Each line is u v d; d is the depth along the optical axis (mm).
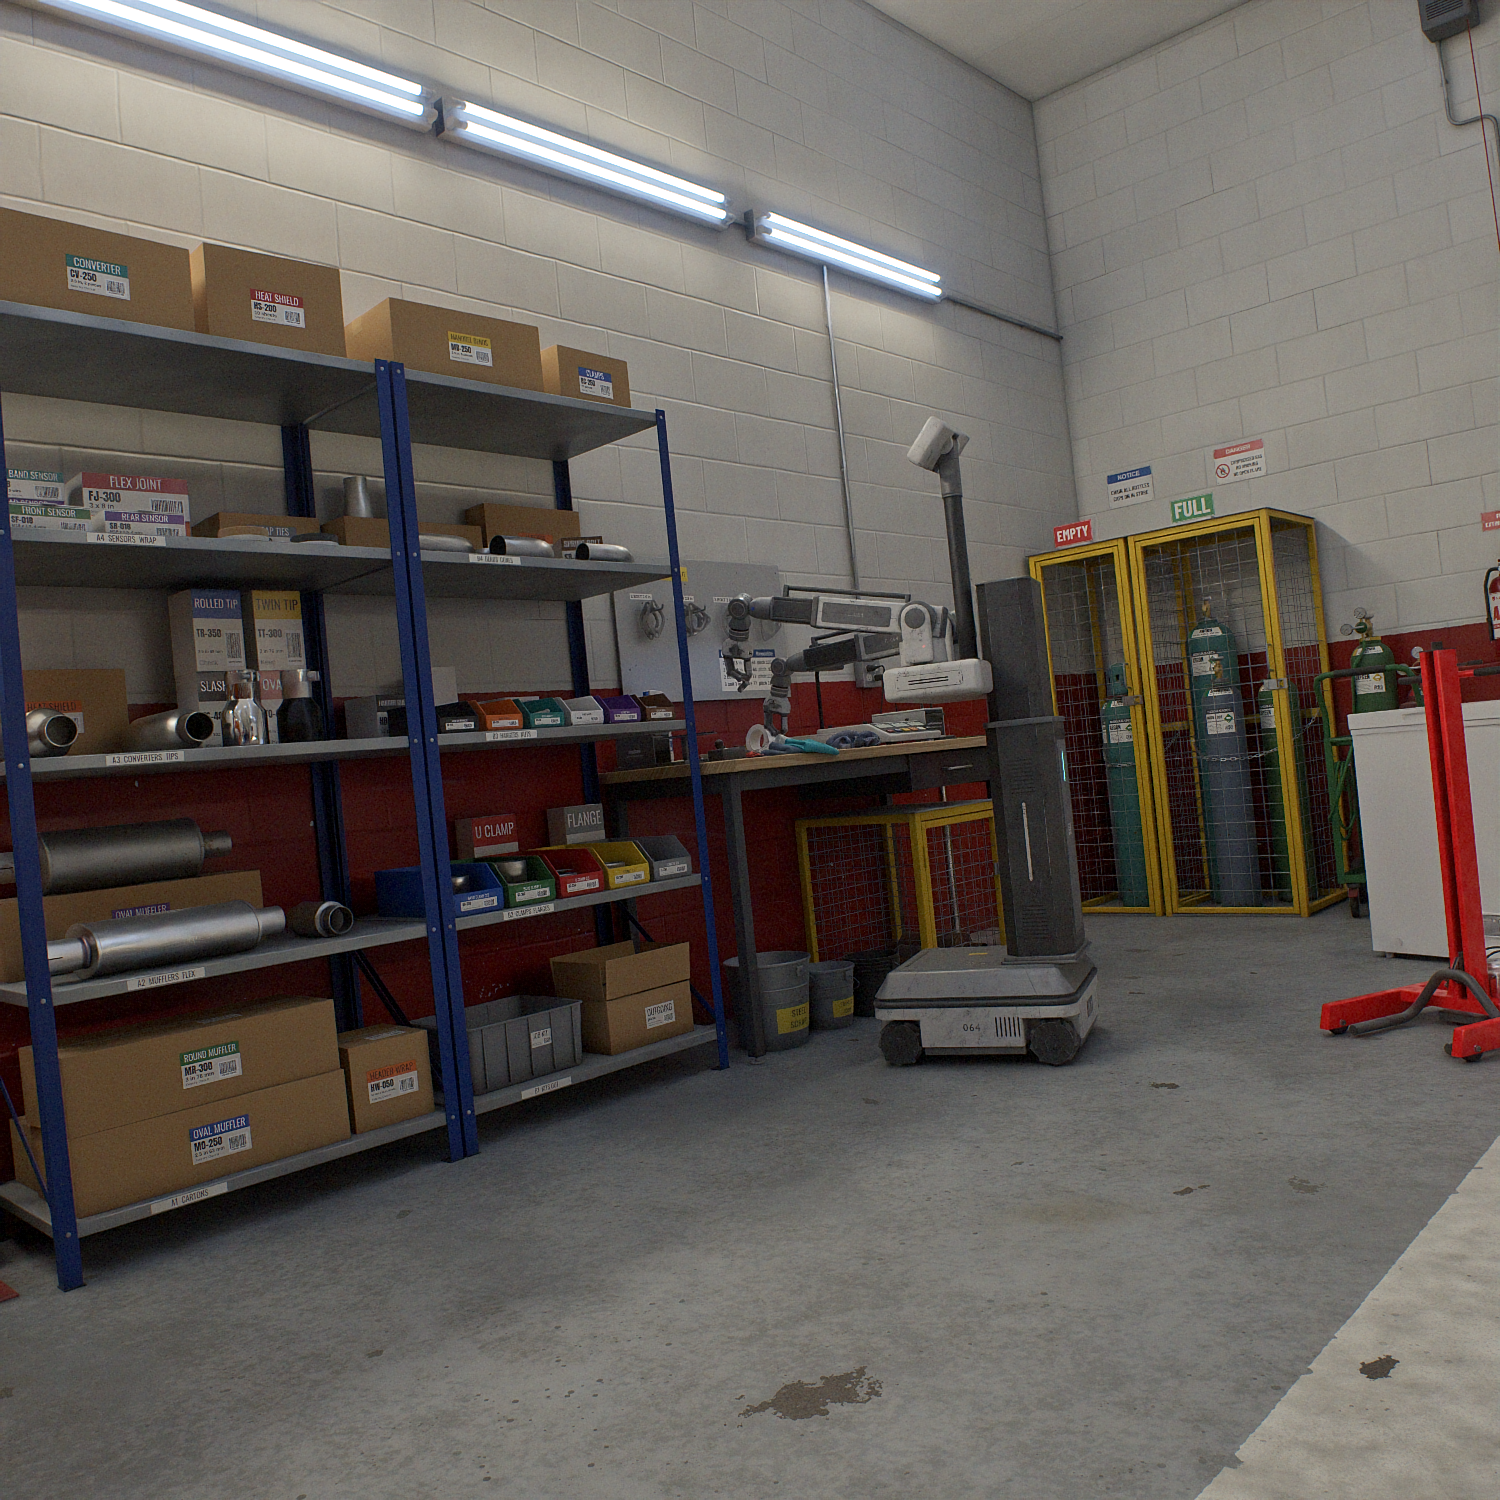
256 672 2817
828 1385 1754
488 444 3770
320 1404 1832
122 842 2823
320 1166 3074
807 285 5091
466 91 3921
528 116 4097
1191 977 4317
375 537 3400
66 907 2701
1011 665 3472
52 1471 1688
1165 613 6297
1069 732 6230
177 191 3217
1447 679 3224
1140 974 4465
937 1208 2399
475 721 3184
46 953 2398
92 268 2623
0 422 2410
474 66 3951
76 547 2538
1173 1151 2576
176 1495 1605
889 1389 1725
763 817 4644
